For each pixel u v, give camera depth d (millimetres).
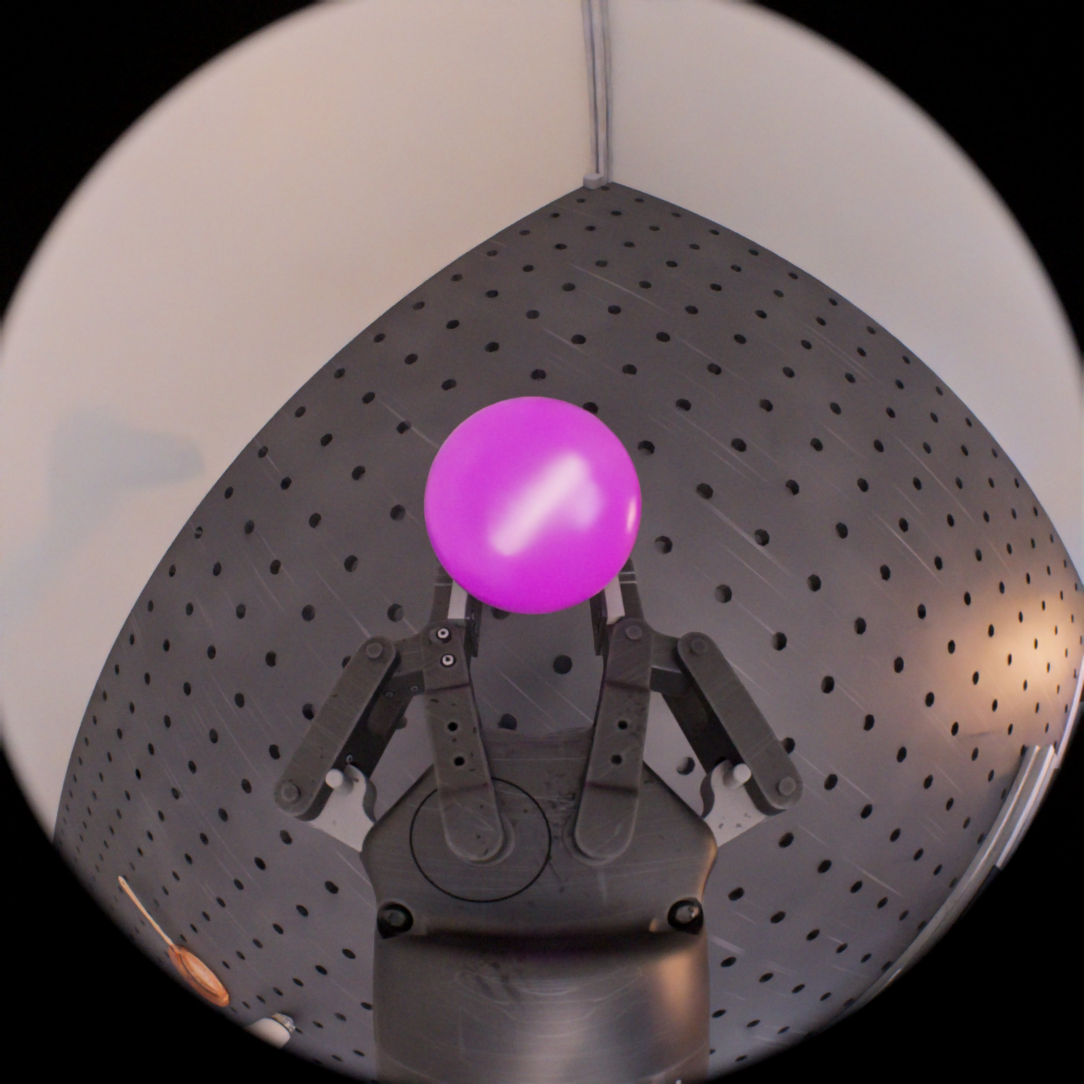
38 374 123
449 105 236
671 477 296
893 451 285
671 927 63
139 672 285
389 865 73
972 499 261
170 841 228
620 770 87
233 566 308
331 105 172
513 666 266
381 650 114
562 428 112
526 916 66
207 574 309
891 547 261
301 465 331
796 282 354
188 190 146
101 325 156
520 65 231
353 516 310
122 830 226
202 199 161
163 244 161
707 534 281
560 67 253
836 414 300
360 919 210
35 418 136
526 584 115
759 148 265
